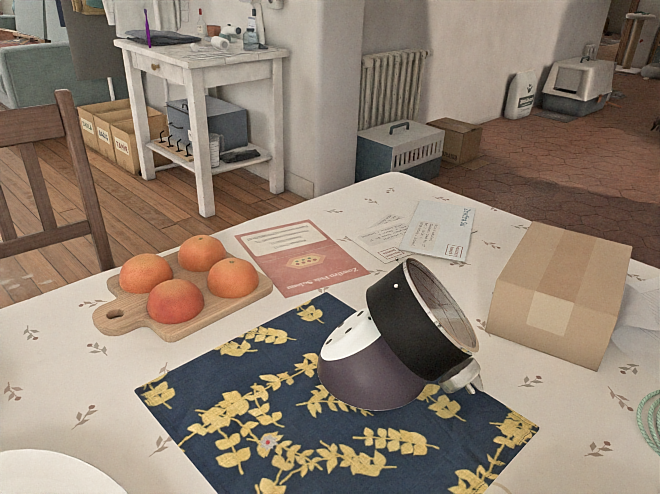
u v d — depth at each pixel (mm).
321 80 2499
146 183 2975
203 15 3015
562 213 2791
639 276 835
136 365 622
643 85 5735
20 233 2423
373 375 553
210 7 2940
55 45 3325
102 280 772
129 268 727
